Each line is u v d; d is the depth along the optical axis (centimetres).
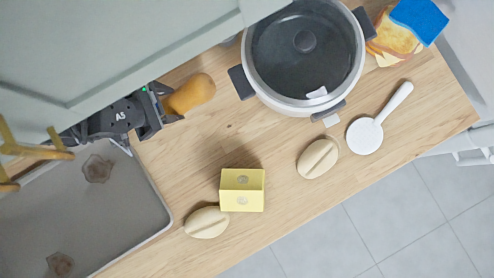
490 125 129.5
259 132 121.9
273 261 207.7
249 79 109.1
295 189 120.5
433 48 124.0
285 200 120.2
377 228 209.1
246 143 121.6
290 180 120.7
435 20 112.2
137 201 120.0
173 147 121.5
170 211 118.3
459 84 123.1
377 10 124.9
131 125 96.2
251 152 121.4
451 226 209.2
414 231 209.0
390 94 122.8
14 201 120.0
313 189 120.5
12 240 119.1
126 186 120.4
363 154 120.2
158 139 121.7
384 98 122.7
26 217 119.7
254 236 119.4
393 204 210.1
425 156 195.8
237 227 119.6
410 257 207.9
